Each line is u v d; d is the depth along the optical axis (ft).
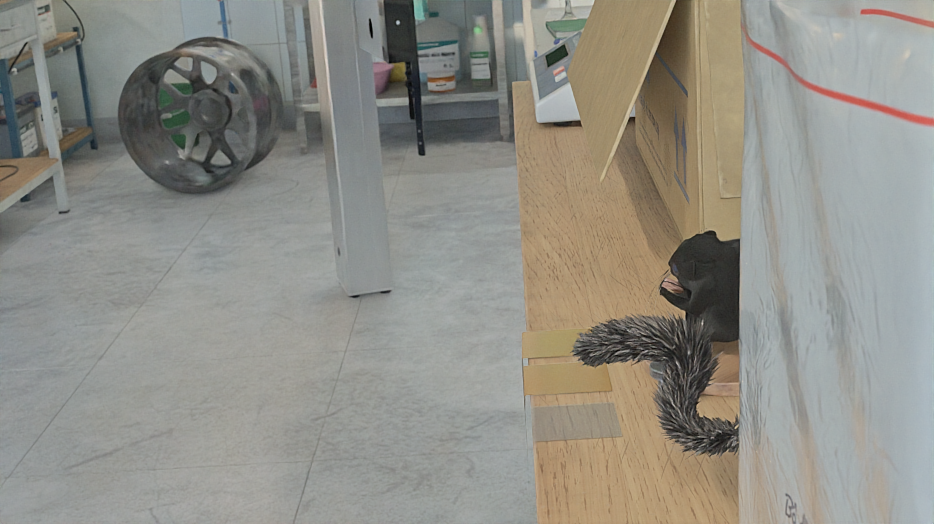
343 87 11.236
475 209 14.380
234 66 15.765
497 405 9.297
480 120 19.057
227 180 15.844
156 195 16.064
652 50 3.024
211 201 15.576
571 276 3.313
